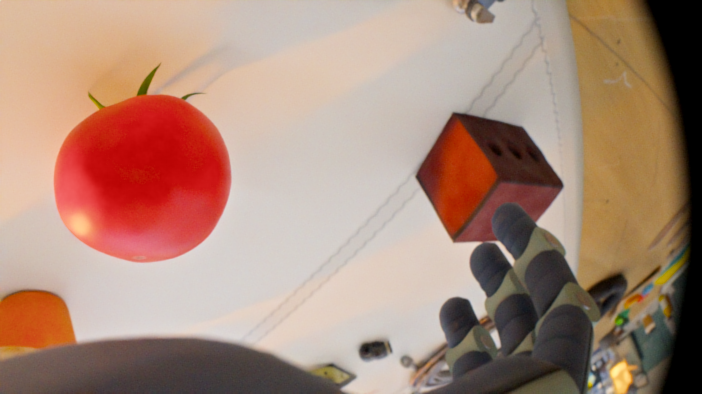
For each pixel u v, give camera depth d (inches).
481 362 4.07
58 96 7.60
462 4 6.45
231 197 10.01
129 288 12.13
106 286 11.93
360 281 13.71
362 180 10.13
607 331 42.62
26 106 7.65
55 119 7.94
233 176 9.54
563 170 11.05
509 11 6.81
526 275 3.56
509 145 8.62
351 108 8.50
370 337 17.53
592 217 14.05
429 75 8.00
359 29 7.16
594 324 2.60
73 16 6.56
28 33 6.66
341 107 8.46
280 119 8.54
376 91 8.22
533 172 8.01
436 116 8.85
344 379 19.18
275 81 7.87
